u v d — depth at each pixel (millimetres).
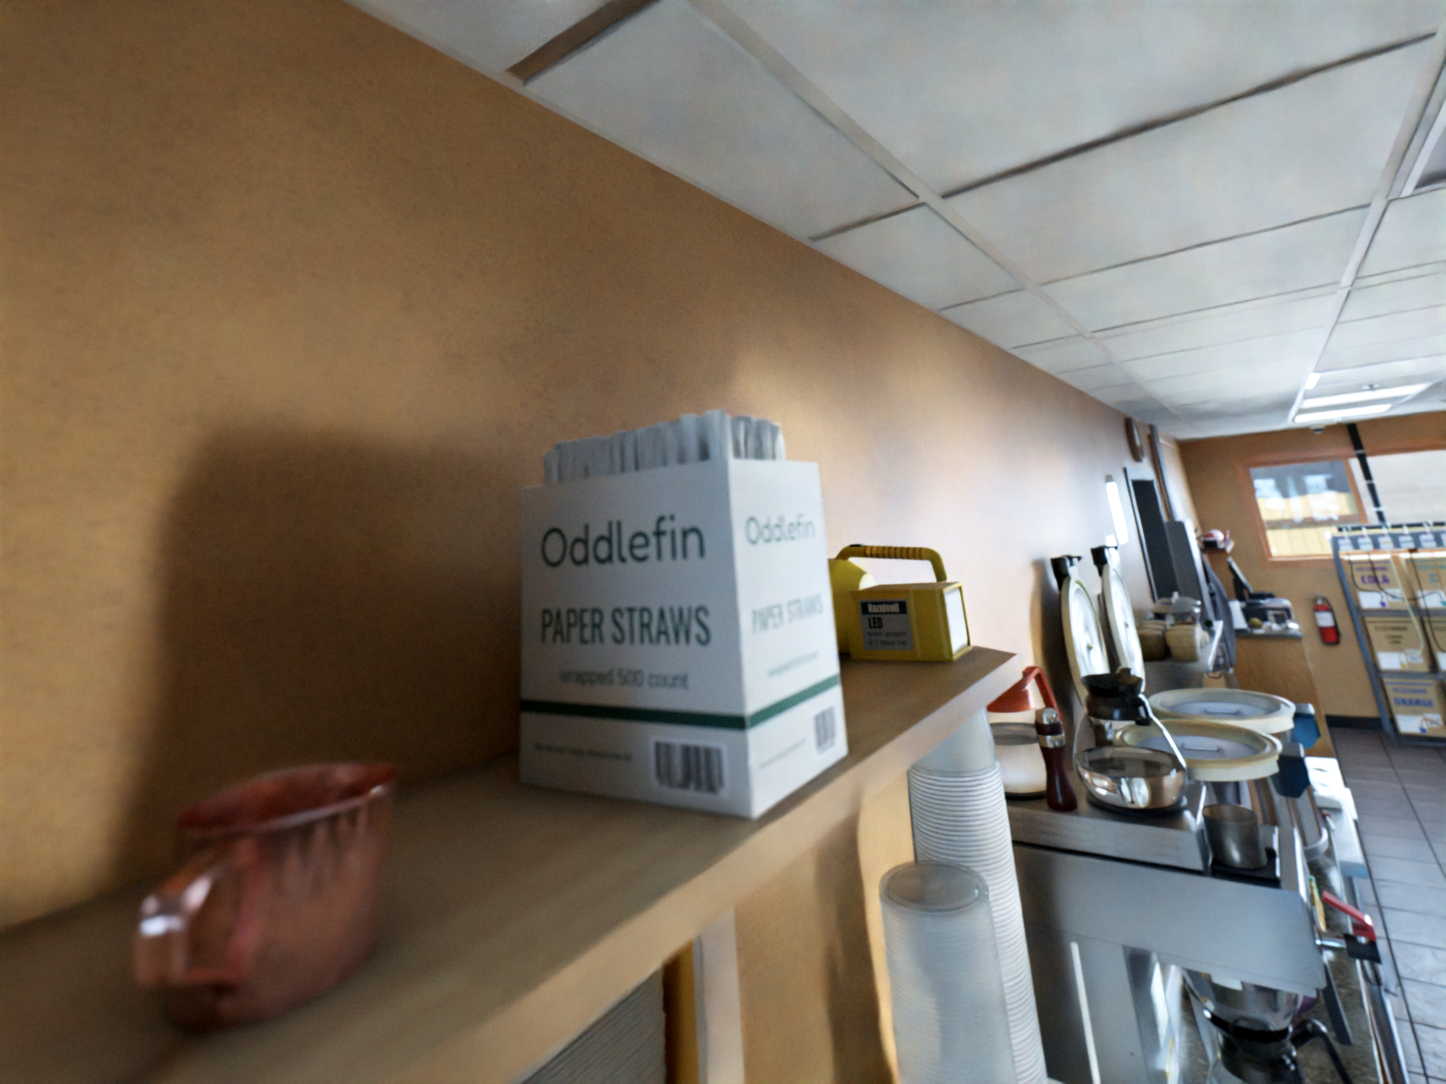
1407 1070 2442
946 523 1497
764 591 469
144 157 476
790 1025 785
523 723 519
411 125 651
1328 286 1798
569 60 721
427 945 306
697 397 905
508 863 379
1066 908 1075
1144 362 2617
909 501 1368
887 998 944
